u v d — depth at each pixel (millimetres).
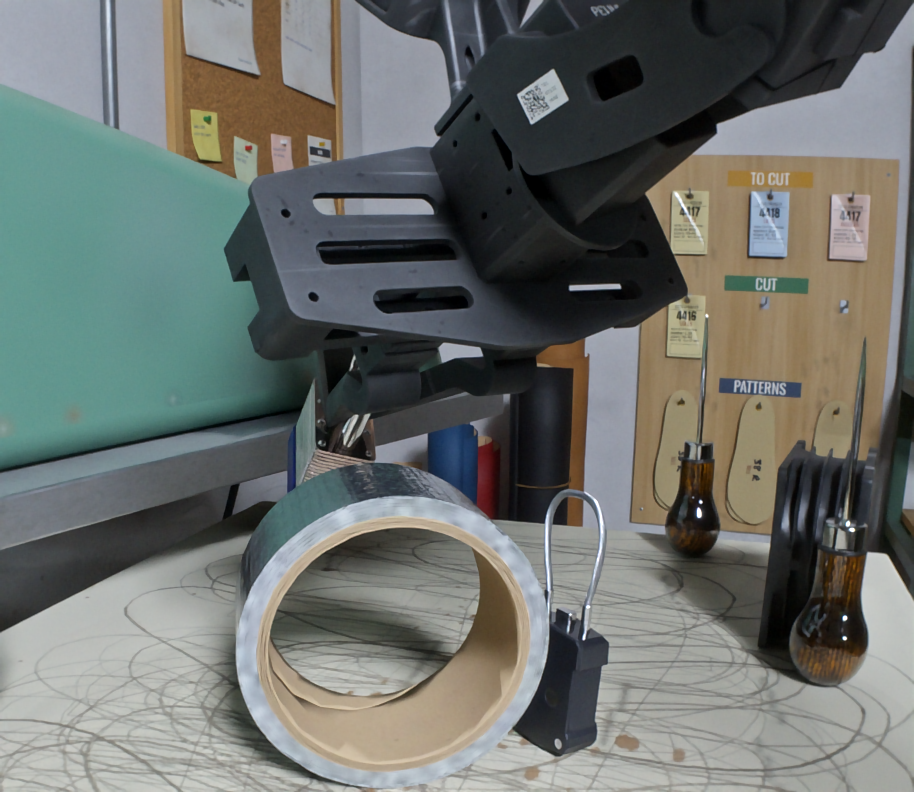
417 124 1770
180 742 306
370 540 539
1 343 373
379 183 235
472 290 239
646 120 170
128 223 415
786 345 1608
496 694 277
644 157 189
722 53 152
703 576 463
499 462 1791
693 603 425
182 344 457
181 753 298
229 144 1330
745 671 349
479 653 301
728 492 1711
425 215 239
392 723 298
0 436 381
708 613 411
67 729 314
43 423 398
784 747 289
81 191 391
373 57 1762
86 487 382
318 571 484
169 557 514
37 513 364
